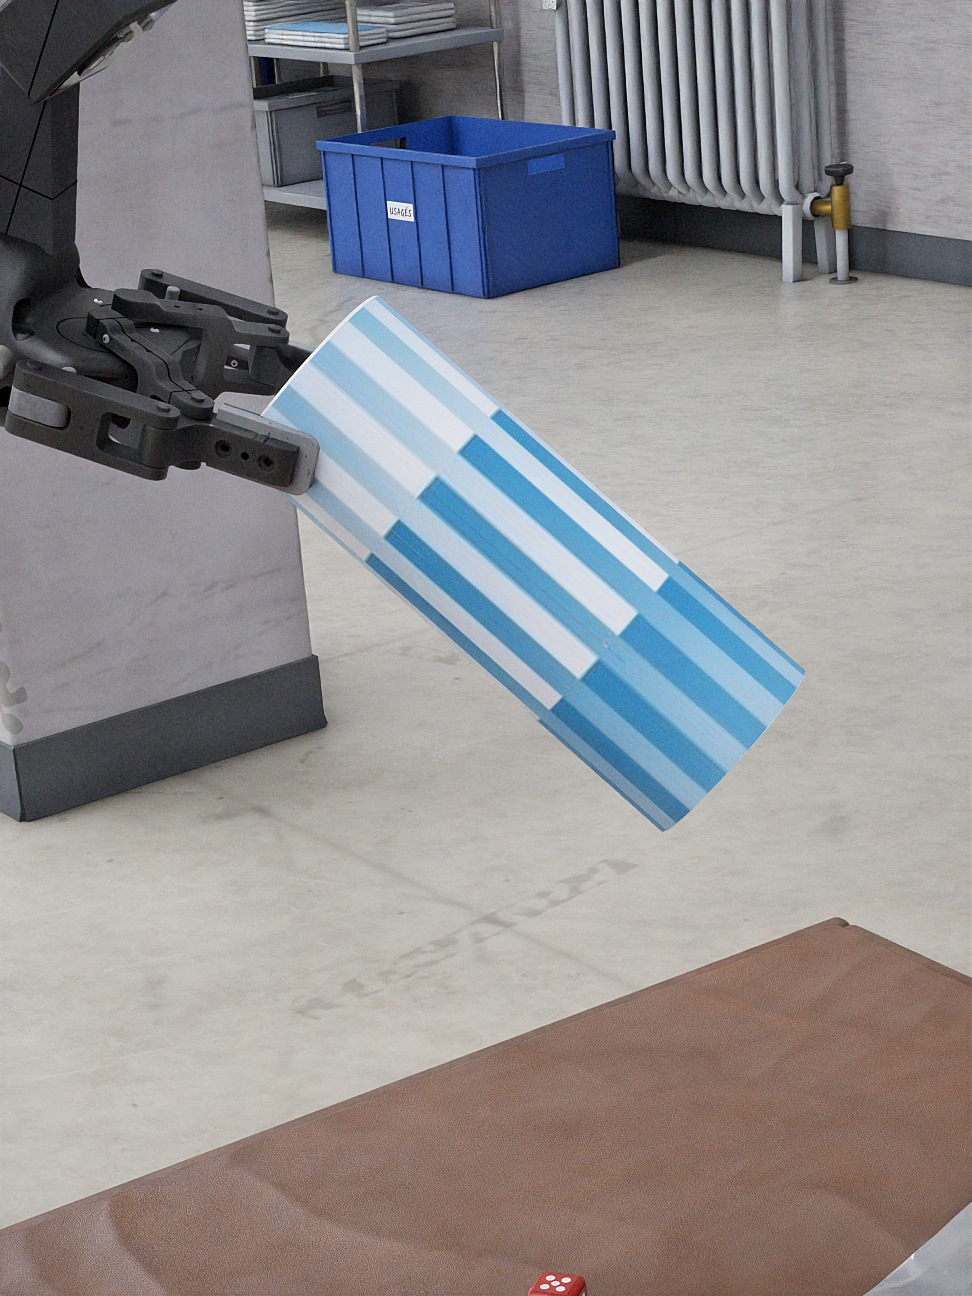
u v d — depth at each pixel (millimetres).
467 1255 1078
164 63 3435
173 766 3653
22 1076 2867
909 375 5383
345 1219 1112
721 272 6465
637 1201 1106
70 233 1020
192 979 3055
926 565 4242
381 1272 1072
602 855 3288
